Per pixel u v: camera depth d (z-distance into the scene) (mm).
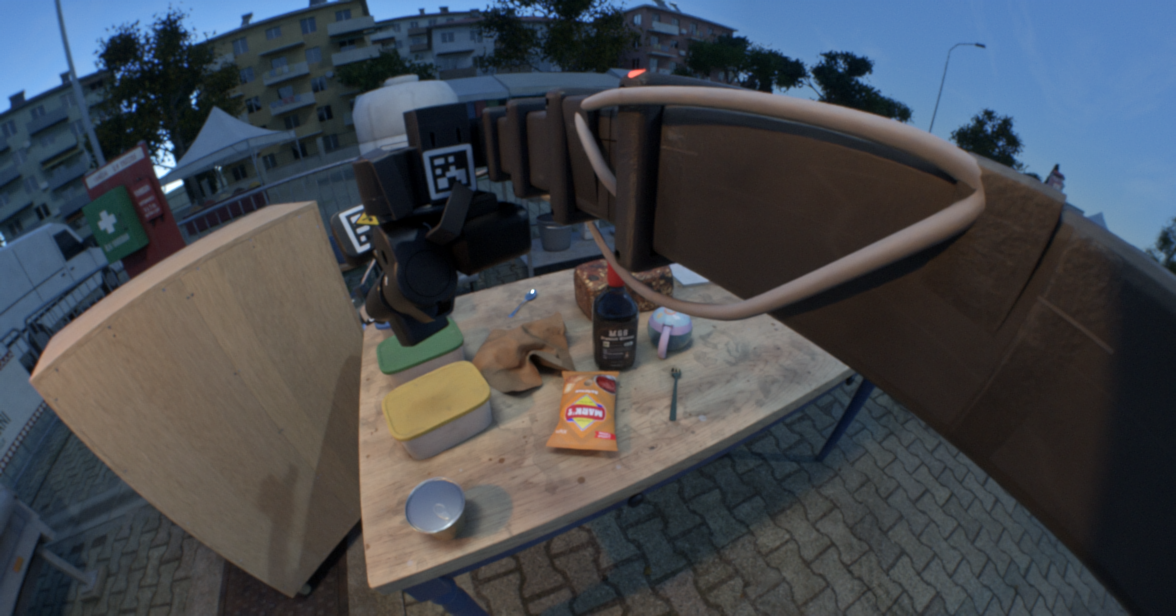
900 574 1051
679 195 86
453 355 693
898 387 56
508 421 631
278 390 776
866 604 992
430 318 228
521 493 524
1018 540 1039
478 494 520
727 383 710
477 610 689
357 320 968
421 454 552
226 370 624
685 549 1208
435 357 663
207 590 889
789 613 1009
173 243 1344
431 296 220
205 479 605
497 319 881
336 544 1069
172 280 451
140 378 425
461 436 585
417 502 443
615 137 99
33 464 986
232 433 667
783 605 1032
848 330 62
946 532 1146
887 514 1250
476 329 849
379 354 663
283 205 771
